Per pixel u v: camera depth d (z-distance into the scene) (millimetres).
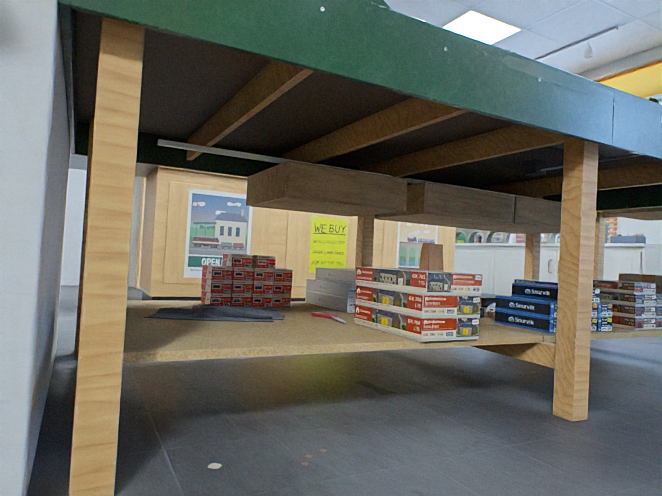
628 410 1350
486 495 803
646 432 1170
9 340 625
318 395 1328
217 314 1338
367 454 944
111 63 717
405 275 1197
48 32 644
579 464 953
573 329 1230
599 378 1737
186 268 2987
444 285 1159
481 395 1421
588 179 1243
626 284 1631
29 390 637
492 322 1597
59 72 797
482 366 1832
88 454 704
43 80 642
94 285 707
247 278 1661
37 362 751
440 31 942
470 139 1629
